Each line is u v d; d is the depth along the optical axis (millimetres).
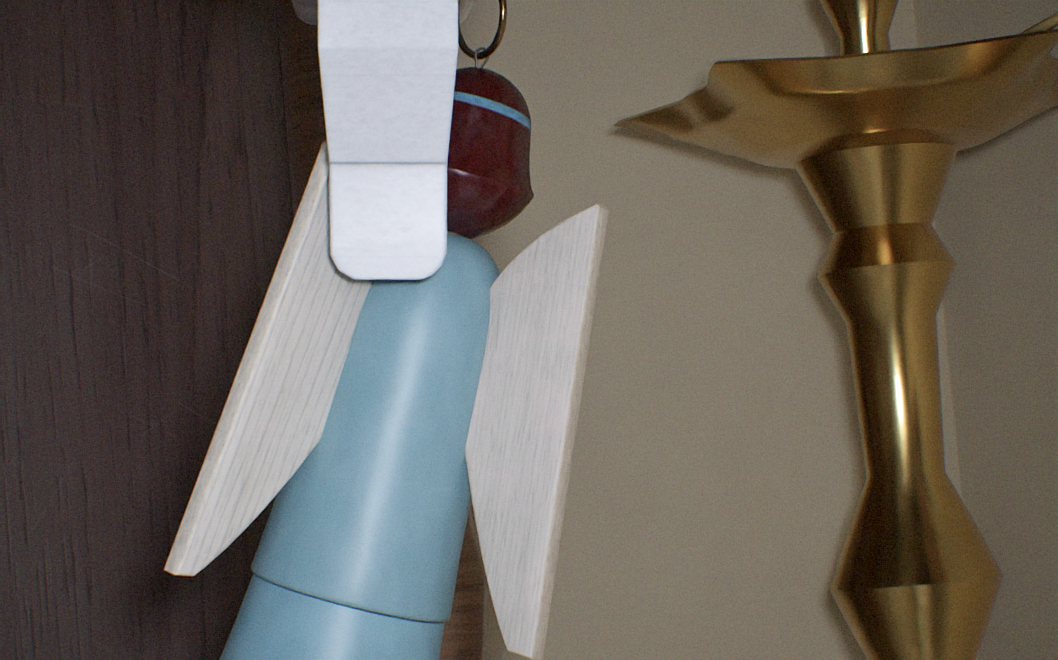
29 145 714
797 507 825
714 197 823
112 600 711
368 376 405
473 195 408
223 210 737
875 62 642
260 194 742
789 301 831
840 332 838
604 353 801
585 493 793
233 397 400
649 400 806
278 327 400
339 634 401
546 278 408
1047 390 806
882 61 641
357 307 408
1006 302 824
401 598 404
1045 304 805
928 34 856
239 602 727
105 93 725
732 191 826
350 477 404
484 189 408
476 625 646
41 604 703
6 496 702
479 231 415
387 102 383
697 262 818
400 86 382
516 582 405
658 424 806
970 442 846
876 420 678
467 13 485
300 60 653
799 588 822
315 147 650
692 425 811
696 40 826
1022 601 824
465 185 407
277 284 401
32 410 707
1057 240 798
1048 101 693
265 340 399
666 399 808
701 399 814
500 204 411
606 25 813
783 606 819
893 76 644
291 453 405
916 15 862
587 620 789
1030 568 819
